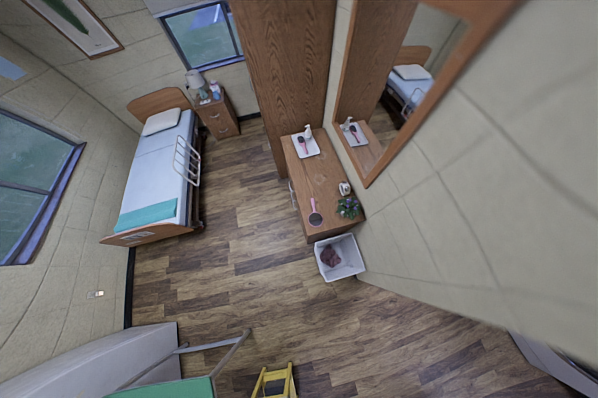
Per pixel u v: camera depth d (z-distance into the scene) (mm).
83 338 1071
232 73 1914
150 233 1320
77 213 1268
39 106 1120
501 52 219
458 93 314
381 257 940
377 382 1225
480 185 326
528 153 223
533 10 188
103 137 1657
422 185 516
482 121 284
